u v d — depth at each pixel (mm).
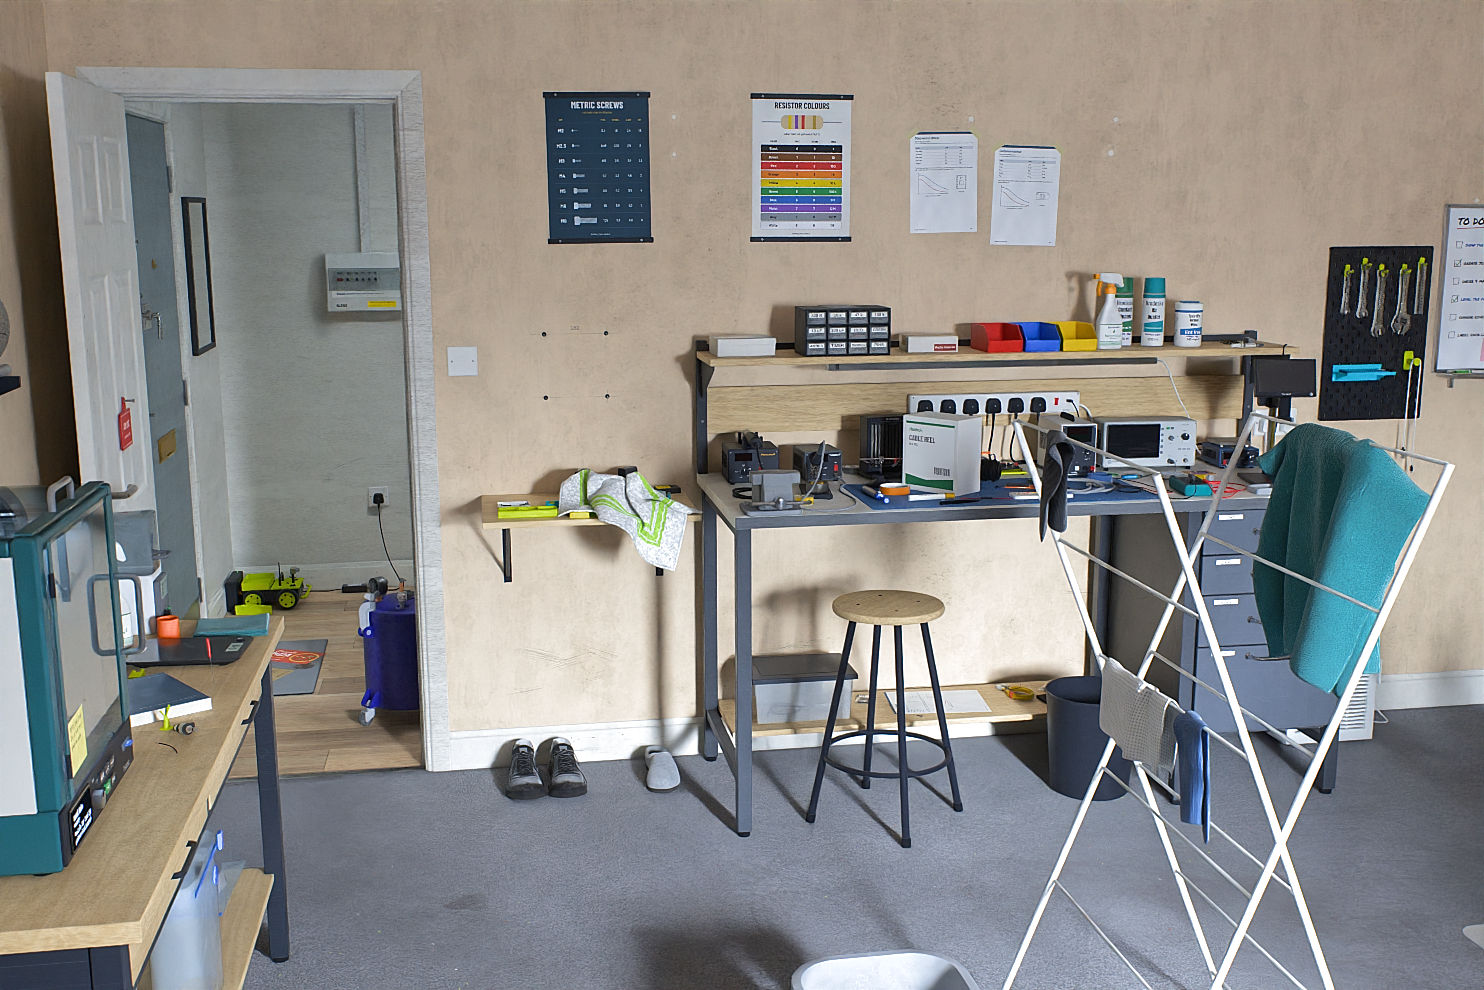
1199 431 4870
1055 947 3509
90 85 3709
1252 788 4468
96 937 1906
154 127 5451
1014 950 3495
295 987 3340
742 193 4475
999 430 4752
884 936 3565
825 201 4517
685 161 4428
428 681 4573
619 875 3897
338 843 4101
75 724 2078
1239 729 2364
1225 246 4767
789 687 4793
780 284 4545
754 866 3948
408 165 4280
